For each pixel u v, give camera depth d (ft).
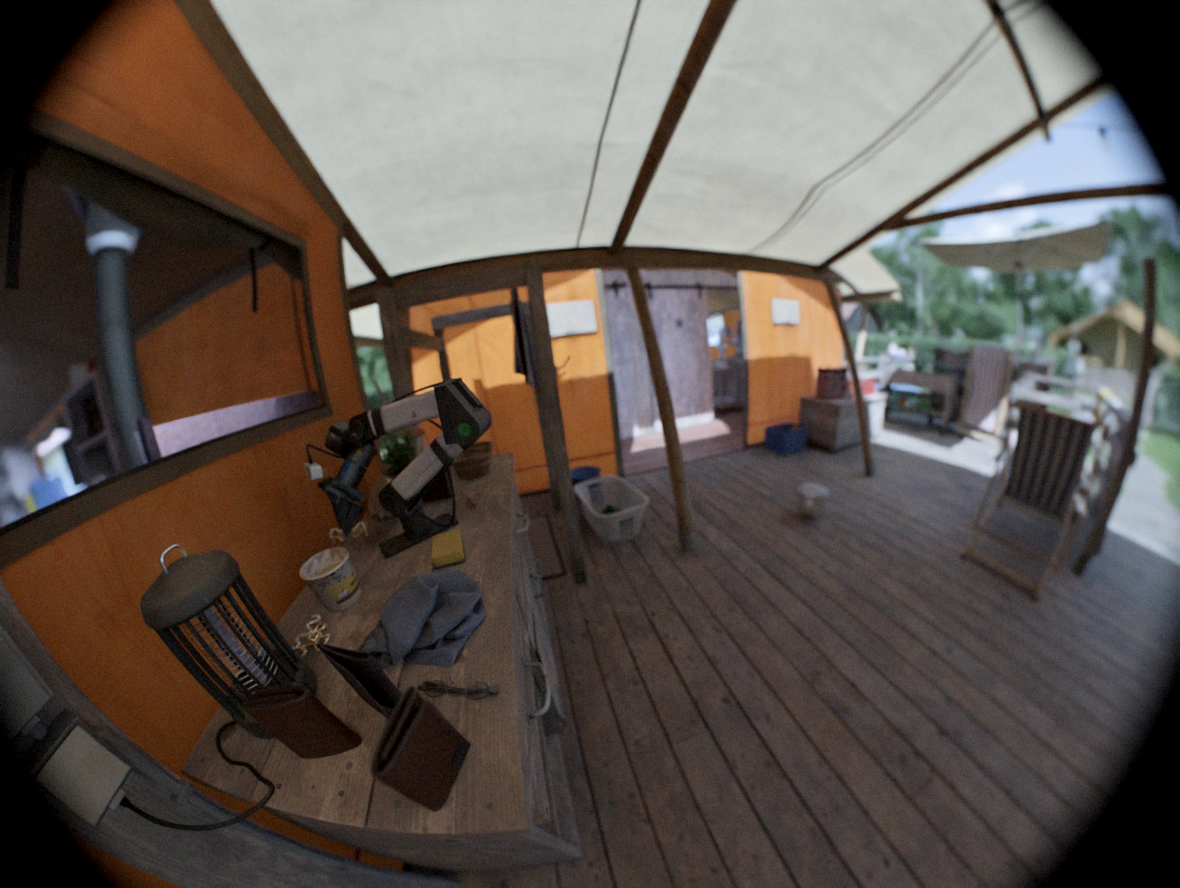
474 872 1.163
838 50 1.191
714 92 2.289
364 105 1.779
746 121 2.670
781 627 3.529
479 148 2.958
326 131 1.878
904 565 3.639
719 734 2.364
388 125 2.163
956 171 2.126
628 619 4.368
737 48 1.604
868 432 6.732
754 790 1.657
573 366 8.484
